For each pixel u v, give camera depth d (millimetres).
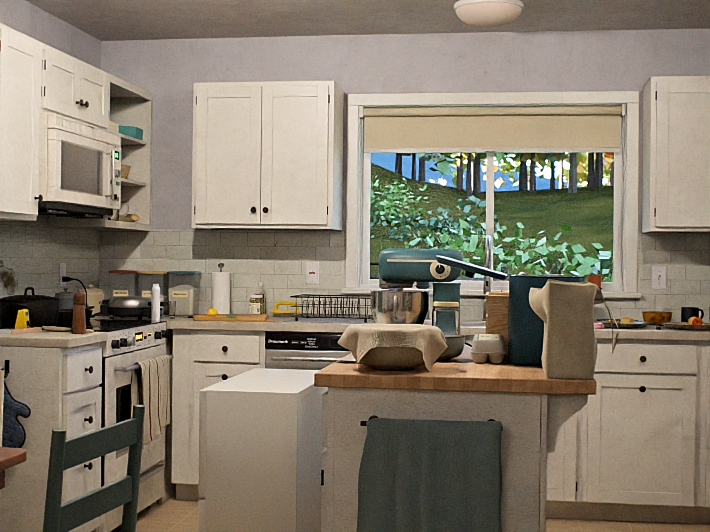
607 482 4876
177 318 5411
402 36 5639
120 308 5245
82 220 5202
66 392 4017
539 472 2817
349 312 5225
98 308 5552
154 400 4768
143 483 4855
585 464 4904
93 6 5082
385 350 2897
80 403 4142
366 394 2888
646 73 5443
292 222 5392
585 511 4977
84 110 4862
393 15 5214
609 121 5479
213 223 5457
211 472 3656
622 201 5456
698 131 5091
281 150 5409
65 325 4669
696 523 4902
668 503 4826
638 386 4847
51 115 4425
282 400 3615
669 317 5251
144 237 5852
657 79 5133
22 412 3979
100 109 5071
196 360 5171
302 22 5392
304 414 3822
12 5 4840
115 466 4486
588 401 4882
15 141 4205
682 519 4908
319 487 4125
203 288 5800
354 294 5671
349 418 2895
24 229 4981
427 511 2781
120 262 5873
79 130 4677
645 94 5354
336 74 5694
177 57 5831
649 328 5019
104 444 2116
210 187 5467
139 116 5846
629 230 5440
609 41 5472
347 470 2896
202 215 5465
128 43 5875
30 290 5051
